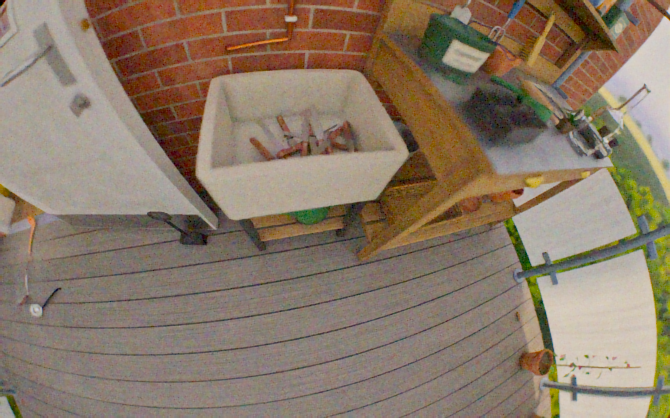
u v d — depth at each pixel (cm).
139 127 38.9
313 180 47.9
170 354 72.0
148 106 52.8
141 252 88.0
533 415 76.5
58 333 54.0
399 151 48.8
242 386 73.3
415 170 108.6
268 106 65.3
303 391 77.3
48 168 35.4
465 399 83.0
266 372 78.4
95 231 84.7
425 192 102.8
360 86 59.2
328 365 84.5
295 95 64.0
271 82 56.8
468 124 33.4
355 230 114.5
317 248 107.0
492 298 111.0
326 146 63.2
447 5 43.2
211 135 42.0
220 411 65.4
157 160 48.9
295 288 97.1
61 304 61.9
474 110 34.0
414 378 86.5
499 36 49.5
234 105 60.7
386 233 73.4
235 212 52.8
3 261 49.0
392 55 49.0
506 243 129.6
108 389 52.7
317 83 61.5
